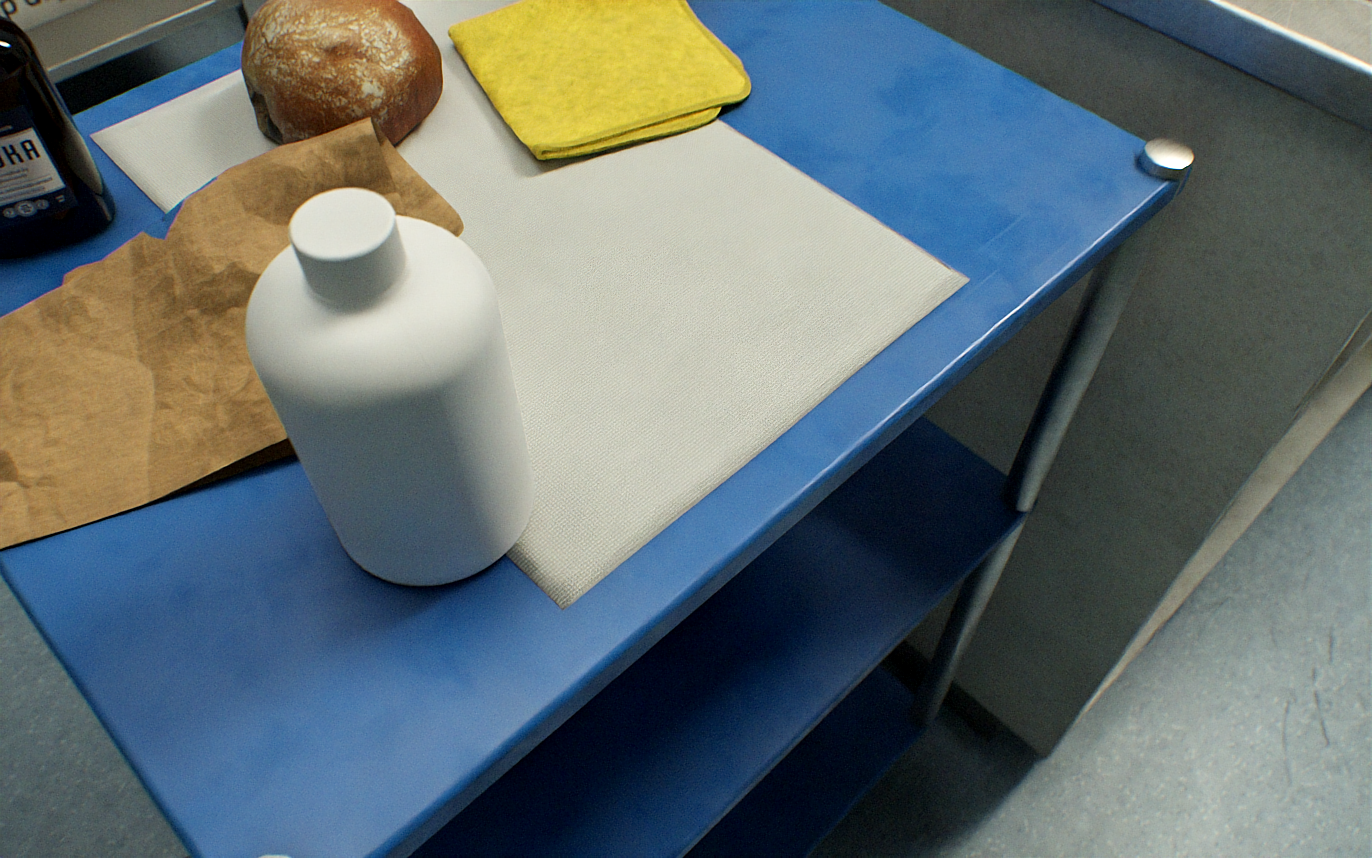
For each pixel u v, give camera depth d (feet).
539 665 1.296
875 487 2.683
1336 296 2.042
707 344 1.604
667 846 2.156
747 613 2.470
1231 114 1.995
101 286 1.541
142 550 1.387
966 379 2.948
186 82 1.984
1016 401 2.851
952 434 3.127
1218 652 4.362
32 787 3.990
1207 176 2.098
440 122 1.916
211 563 1.376
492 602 1.346
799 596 2.497
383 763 1.222
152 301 1.530
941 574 2.536
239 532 1.404
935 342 1.615
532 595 1.353
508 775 2.239
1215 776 4.055
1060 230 1.766
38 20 5.632
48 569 1.369
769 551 2.569
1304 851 3.893
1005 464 3.028
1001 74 2.022
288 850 1.164
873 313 1.643
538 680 1.284
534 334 1.613
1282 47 1.830
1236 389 2.324
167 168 1.834
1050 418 2.372
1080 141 1.905
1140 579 2.883
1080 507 2.899
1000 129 1.923
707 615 2.466
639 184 1.819
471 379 1.120
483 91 1.969
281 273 1.104
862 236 1.745
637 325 1.626
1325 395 4.676
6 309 1.638
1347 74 1.779
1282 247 2.067
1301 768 4.077
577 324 1.626
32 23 5.620
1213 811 3.976
